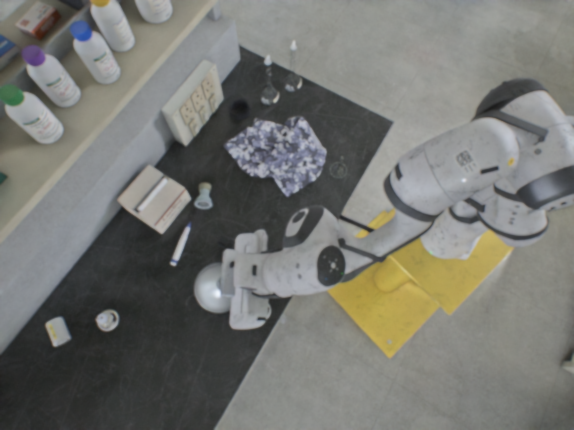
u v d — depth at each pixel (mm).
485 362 1793
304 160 1168
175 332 1002
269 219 1111
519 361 1796
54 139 708
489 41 2442
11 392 952
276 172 1151
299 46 2417
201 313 1019
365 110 1242
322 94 1261
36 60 643
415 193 616
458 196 604
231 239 1054
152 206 1041
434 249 1208
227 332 1003
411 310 1857
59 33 749
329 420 1703
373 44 2428
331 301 1879
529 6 2543
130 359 979
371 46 2422
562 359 1802
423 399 1736
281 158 1153
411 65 2374
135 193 1053
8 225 660
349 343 1814
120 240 1085
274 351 1798
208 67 1099
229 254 778
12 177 688
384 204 2057
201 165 1168
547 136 583
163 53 788
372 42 2433
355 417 1709
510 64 2382
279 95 1258
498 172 572
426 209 631
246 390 1741
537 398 1744
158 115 1054
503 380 1767
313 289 679
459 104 2280
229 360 980
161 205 1042
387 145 2181
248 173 1156
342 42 2431
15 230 926
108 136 1016
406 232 691
